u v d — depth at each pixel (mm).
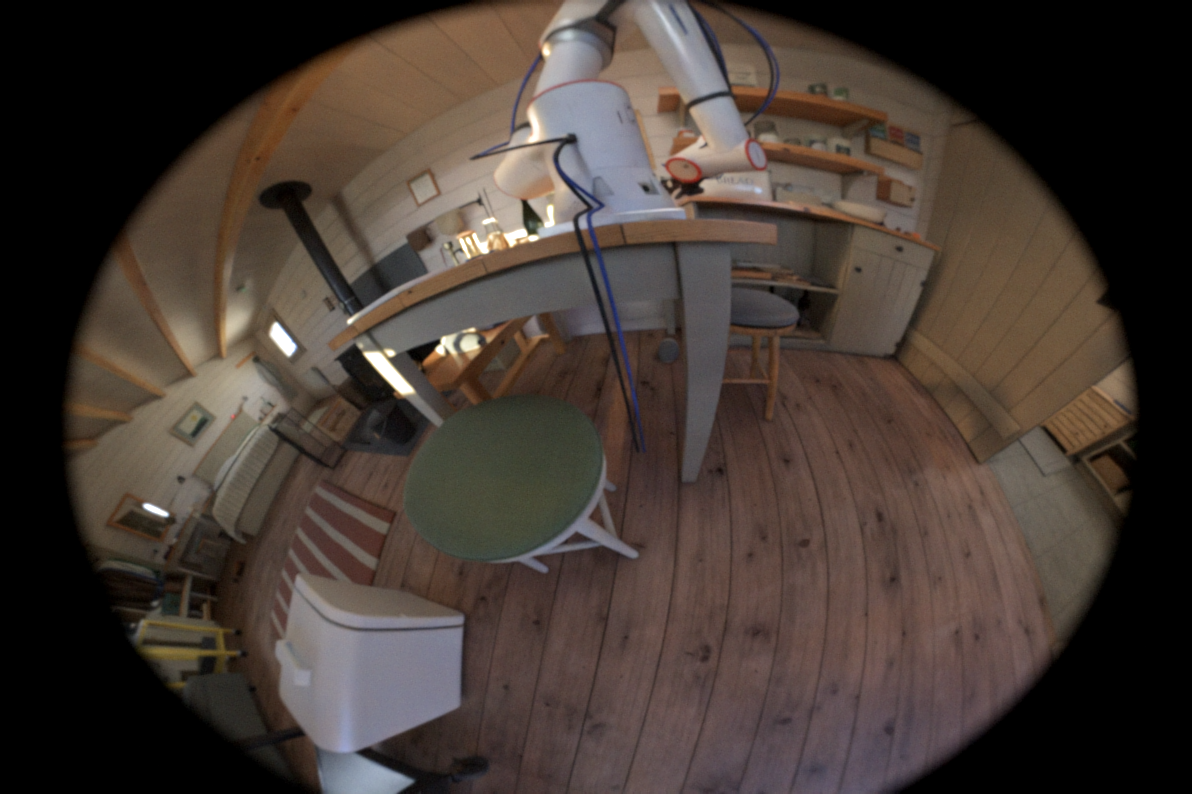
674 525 659
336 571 624
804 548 498
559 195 167
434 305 308
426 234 851
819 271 790
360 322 275
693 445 557
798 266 855
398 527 794
